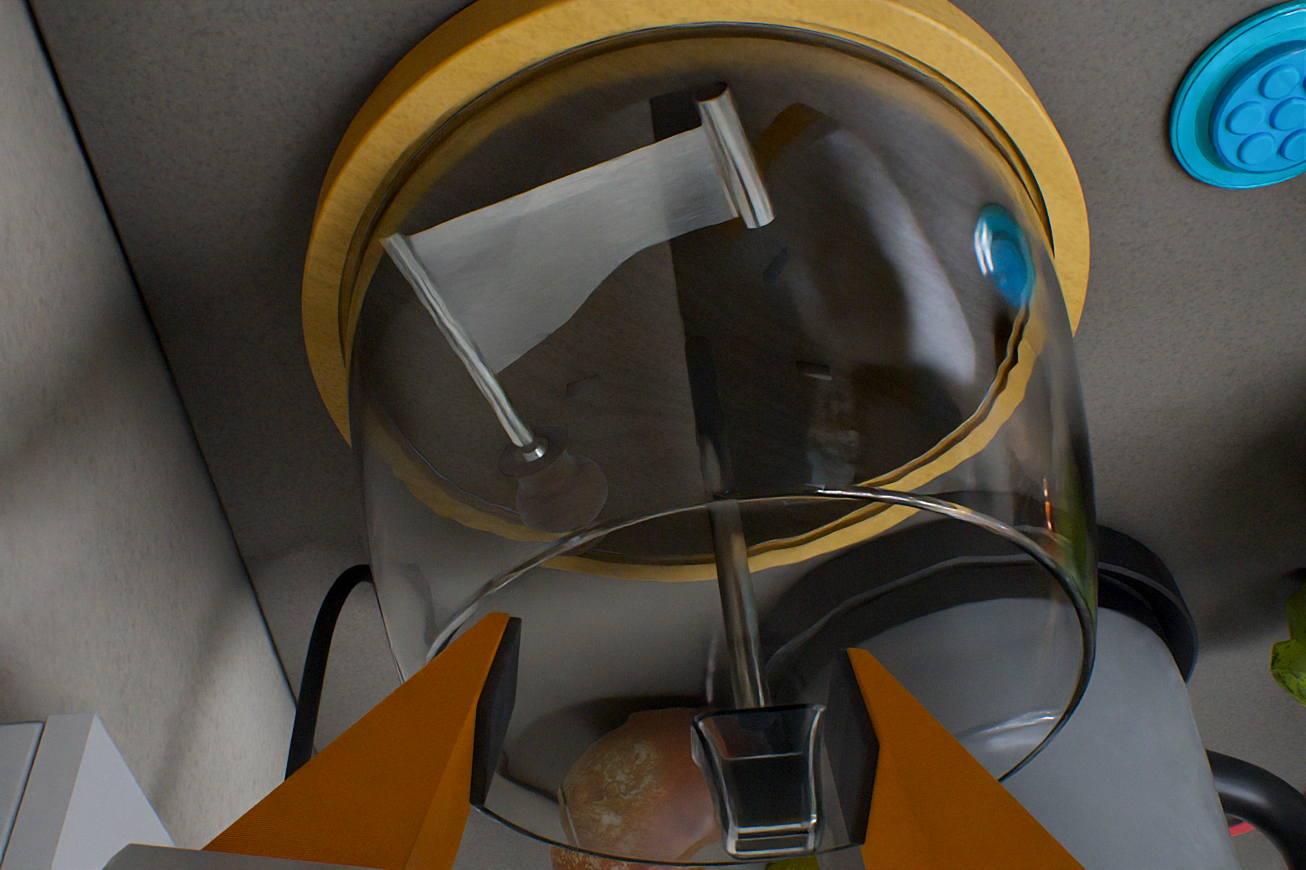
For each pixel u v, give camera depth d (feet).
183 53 1.027
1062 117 1.125
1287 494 1.529
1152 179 1.180
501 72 0.973
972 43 0.984
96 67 1.031
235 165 1.105
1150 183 1.183
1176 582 1.646
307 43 1.028
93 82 1.040
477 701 0.529
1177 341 1.333
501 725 0.577
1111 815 1.306
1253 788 1.619
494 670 0.561
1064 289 1.169
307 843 0.391
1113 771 1.339
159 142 1.084
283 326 1.240
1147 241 1.233
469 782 0.530
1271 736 1.956
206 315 1.224
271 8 1.004
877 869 0.505
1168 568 1.623
